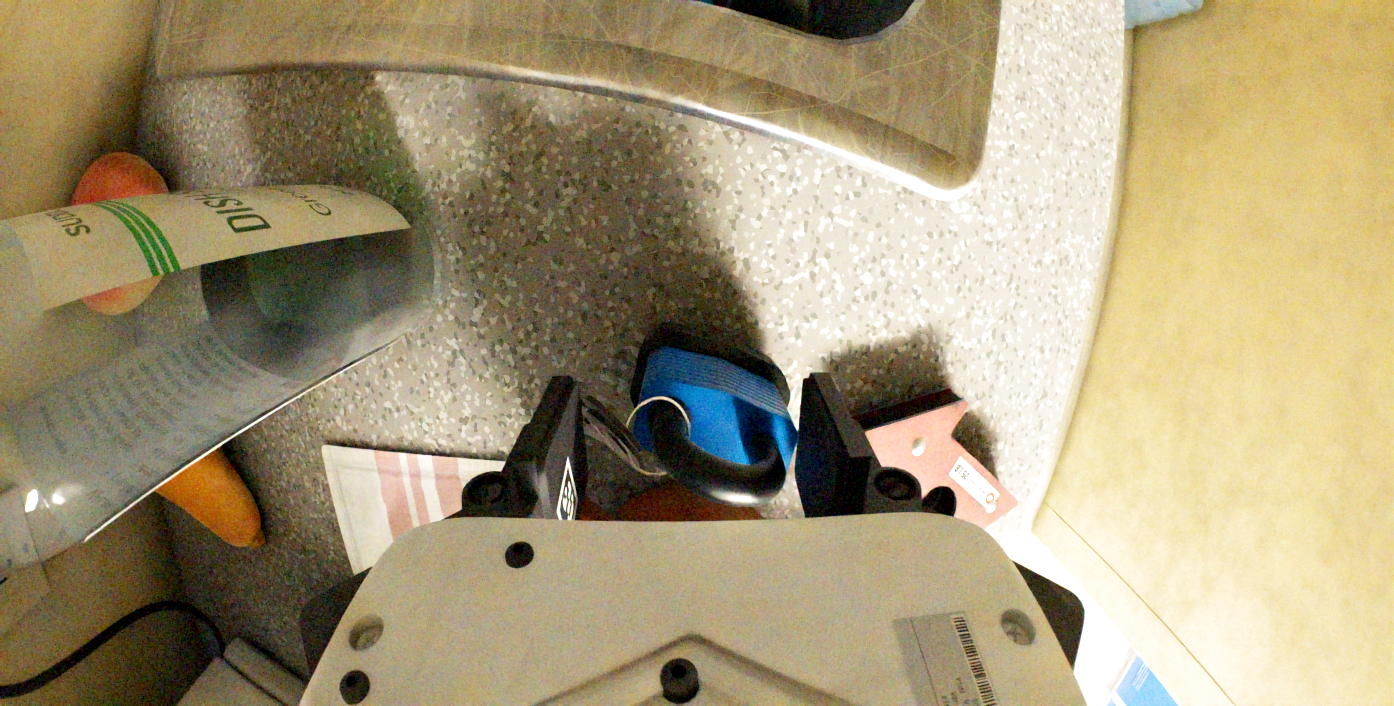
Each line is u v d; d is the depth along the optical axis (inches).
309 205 4.48
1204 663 18.86
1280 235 16.66
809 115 6.43
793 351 7.38
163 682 7.76
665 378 5.30
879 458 7.02
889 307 7.19
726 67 6.36
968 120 6.33
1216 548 21.29
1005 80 6.26
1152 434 32.20
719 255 7.07
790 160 6.74
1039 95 6.26
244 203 3.55
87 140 4.64
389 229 5.68
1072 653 2.24
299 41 6.05
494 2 6.13
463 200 6.92
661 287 7.19
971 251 6.94
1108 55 5.91
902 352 7.35
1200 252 27.15
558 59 6.30
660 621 1.98
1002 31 6.05
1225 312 23.79
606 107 6.61
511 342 7.42
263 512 8.46
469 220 6.99
